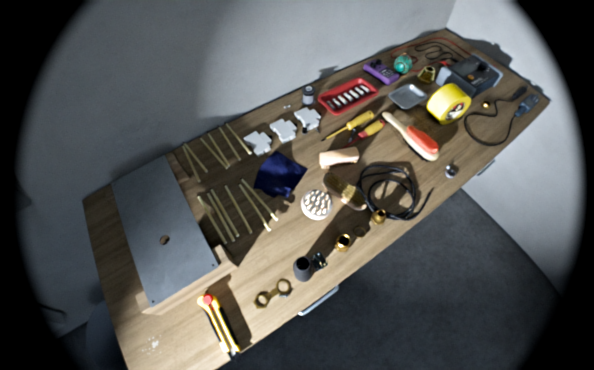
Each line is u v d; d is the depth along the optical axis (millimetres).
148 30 543
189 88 724
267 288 607
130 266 635
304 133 841
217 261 552
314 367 1227
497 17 987
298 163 791
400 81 983
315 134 849
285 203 721
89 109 588
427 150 744
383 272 1462
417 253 1512
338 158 752
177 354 532
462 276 1431
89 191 760
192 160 805
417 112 894
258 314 577
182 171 729
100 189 759
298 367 1228
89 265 1008
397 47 1110
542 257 1374
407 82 980
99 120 625
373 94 908
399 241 1553
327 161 748
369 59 1060
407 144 816
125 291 602
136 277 621
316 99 935
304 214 703
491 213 1604
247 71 798
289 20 742
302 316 1354
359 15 876
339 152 764
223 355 533
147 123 724
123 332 552
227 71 757
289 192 719
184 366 520
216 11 603
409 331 1297
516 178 1329
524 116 890
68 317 1176
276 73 872
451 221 1609
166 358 527
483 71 912
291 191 740
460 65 926
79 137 620
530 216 1348
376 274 1458
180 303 586
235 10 629
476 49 1120
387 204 713
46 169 613
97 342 958
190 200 732
